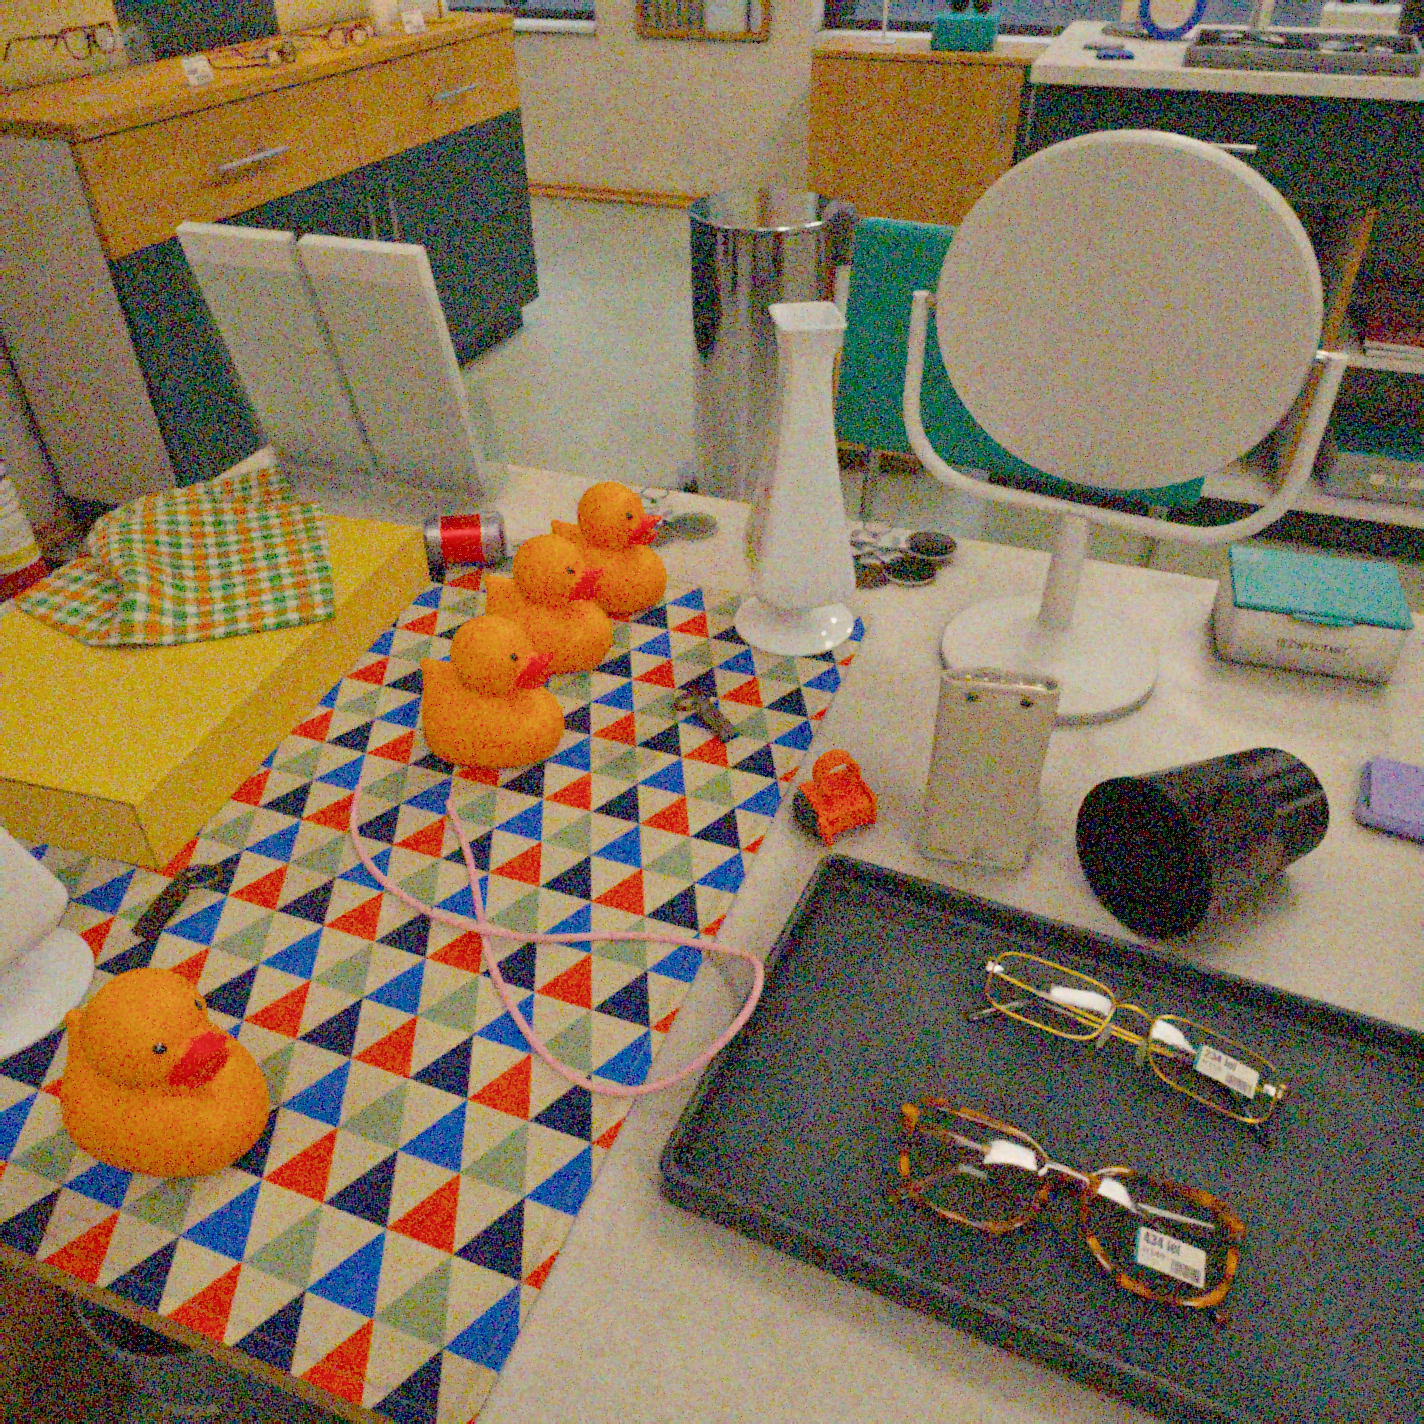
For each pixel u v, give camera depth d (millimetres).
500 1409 404
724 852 623
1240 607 737
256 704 672
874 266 1257
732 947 571
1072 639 739
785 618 788
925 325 682
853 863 587
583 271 3937
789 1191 461
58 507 2438
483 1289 437
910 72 3722
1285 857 566
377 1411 403
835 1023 526
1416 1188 458
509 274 3247
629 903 594
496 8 4553
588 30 4316
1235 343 600
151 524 799
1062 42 2187
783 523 718
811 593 741
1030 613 778
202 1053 439
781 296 2166
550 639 734
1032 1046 514
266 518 829
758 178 4427
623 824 642
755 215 2160
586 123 4545
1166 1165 468
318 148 2432
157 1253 449
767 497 725
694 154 4462
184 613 724
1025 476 1282
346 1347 420
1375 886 598
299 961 566
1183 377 626
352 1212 462
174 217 2120
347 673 762
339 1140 488
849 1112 489
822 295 2206
